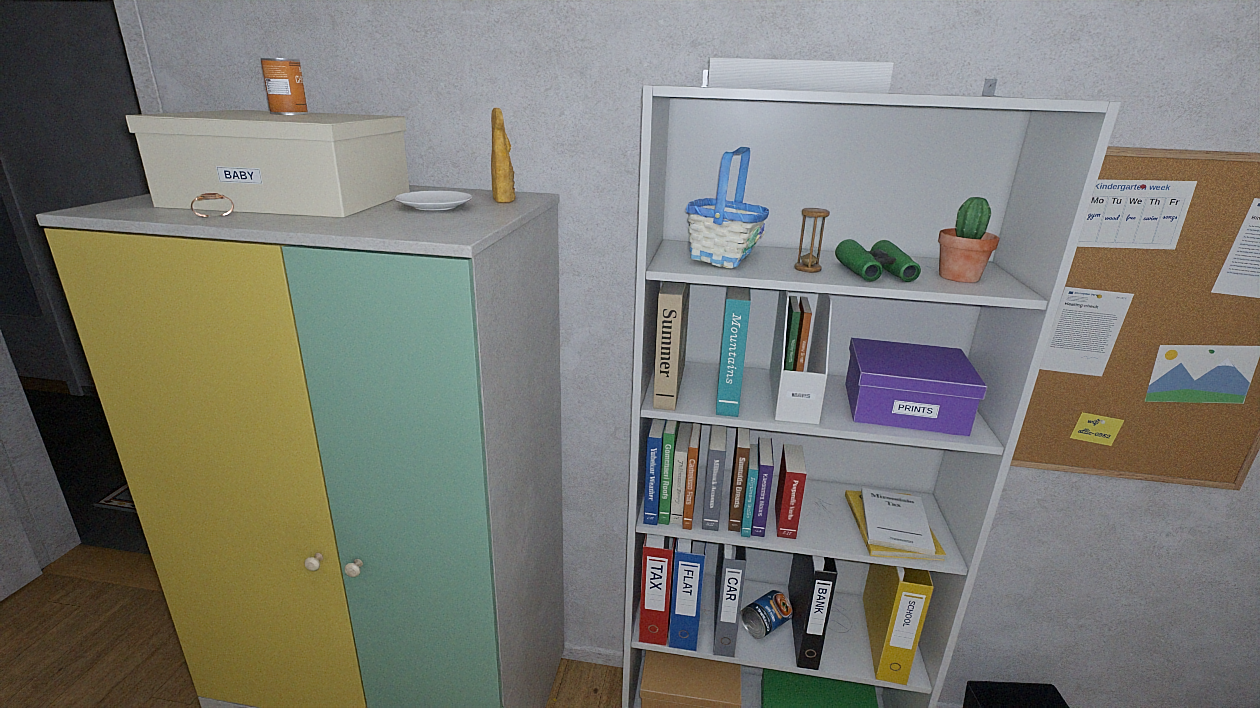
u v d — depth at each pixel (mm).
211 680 1626
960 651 1927
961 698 1995
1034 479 1678
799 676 1958
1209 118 1315
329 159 1190
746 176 1410
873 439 1353
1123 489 1649
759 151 1450
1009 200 1398
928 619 1654
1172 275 1427
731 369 1358
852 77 1123
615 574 2030
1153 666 1837
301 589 1444
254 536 1404
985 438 1346
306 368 1210
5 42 3058
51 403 3723
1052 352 1533
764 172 1465
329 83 1581
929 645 1630
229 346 1219
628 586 1609
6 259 3703
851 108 1386
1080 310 1486
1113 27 1283
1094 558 1737
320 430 1261
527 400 1476
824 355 1365
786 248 1513
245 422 1284
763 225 1353
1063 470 1637
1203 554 1681
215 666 1601
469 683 1473
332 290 1136
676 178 1502
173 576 1497
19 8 2982
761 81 1153
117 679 2063
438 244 1069
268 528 1387
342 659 1513
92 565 2518
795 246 1517
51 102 3138
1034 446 1631
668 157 1487
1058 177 1194
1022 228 1323
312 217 1225
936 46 1344
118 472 3112
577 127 1525
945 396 1327
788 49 1391
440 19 1483
